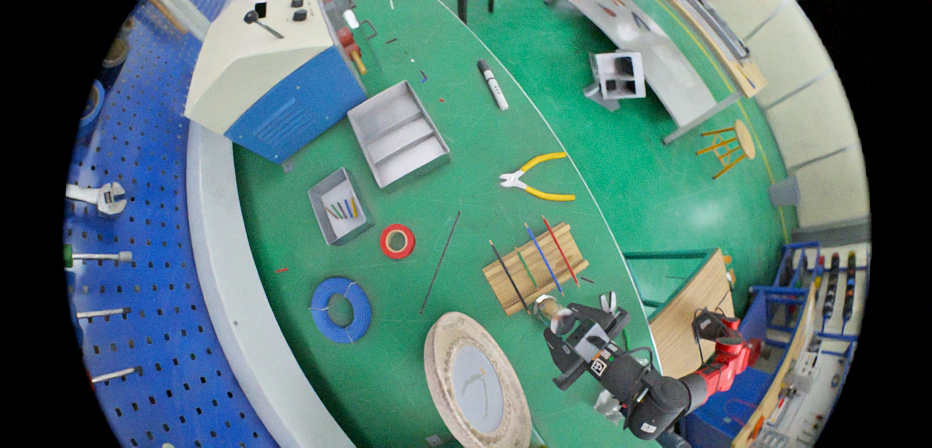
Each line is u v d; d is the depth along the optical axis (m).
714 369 0.213
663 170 1.314
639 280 1.259
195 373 0.167
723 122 1.367
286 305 0.445
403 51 0.492
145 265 0.138
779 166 1.356
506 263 0.433
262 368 0.263
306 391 0.324
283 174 0.468
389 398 0.430
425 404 0.430
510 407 0.341
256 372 0.246
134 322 0.087
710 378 0.199
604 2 1.207
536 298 0.441
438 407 0.226
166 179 0.210
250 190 0.465
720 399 0.745
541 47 1.383
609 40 1.405
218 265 0.266
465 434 0.206
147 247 0.149
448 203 0.461
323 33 0.275
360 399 0.429
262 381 0.247
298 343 0.438
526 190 0.455
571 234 0.457
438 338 0.322
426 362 0.263
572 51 1.384
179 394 0.117
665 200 1.298
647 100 1.359
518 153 0.469
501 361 0.426
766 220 1.293
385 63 0.489
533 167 0.467
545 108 1.340
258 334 0.293
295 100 0.331
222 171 0.334
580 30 1.408
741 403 0.570
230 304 0.262
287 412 0.254
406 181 0.449
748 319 1.029
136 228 0.127
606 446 0.415
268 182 0.466
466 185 0.464
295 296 0.446
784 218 1.298
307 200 0.462
